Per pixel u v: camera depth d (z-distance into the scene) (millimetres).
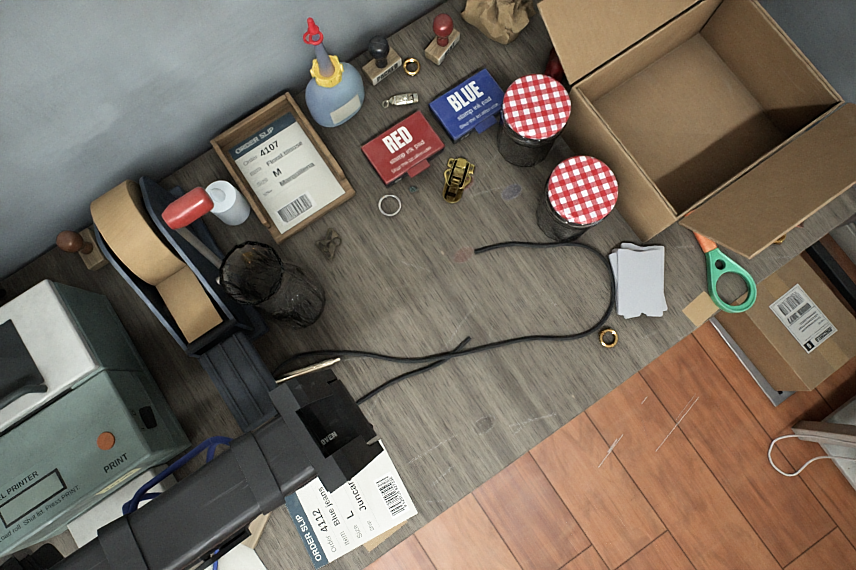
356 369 779
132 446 649
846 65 1368
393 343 784
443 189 819
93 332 695
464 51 858
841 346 1483
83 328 679
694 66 846
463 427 764
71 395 660
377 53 786
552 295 793
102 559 386
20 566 537
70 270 807
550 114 719
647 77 844
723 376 1636
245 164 817
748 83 824
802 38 1426
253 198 804
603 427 1615
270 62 785
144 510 397
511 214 814
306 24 762
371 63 833
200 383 778
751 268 797
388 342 785
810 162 667
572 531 1568
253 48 741
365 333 787
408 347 783
